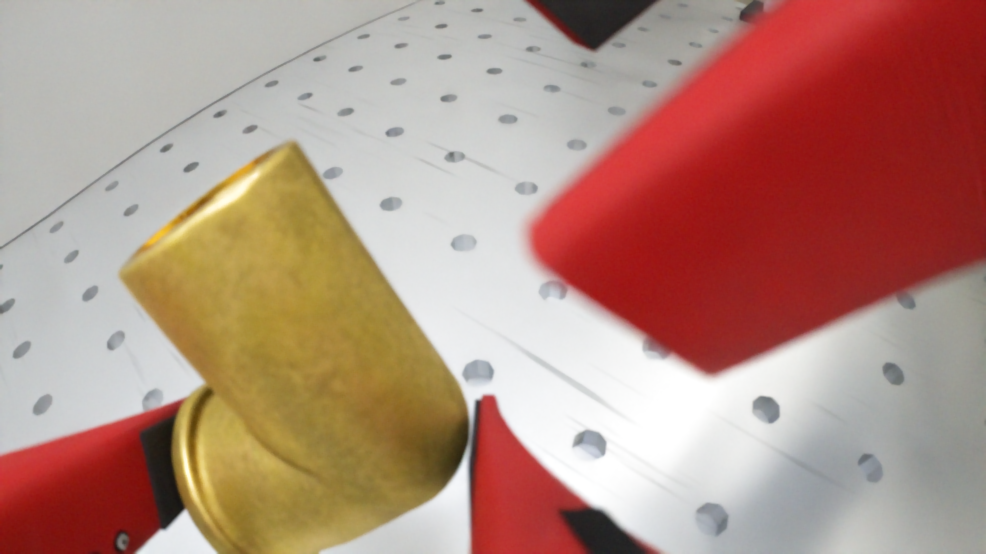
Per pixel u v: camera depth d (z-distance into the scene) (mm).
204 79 361
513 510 51
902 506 146
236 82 387
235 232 57
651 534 154
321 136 324
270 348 63
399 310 80
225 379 65
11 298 243
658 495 163
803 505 153
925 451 158
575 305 220
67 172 298
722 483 163
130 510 67
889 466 156
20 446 178
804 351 196
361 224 263
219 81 373
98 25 271
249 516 76
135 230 275
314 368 66
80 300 238
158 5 298
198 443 80
